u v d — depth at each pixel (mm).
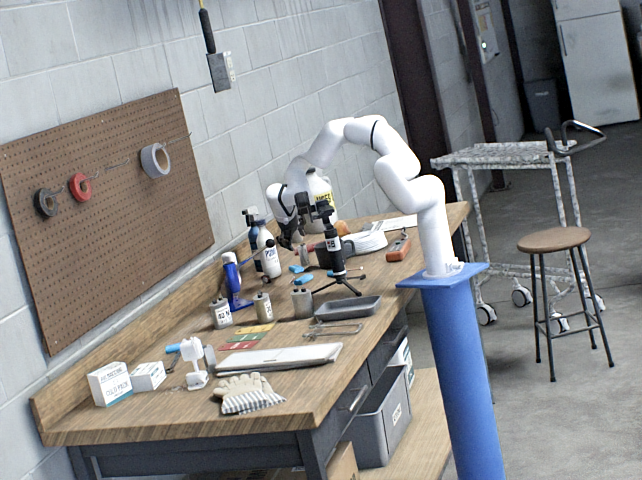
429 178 3284
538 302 5923
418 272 3441
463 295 3315
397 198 3239
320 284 3700
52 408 2837
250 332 3300
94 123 3285
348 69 5997
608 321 5345
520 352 5211
